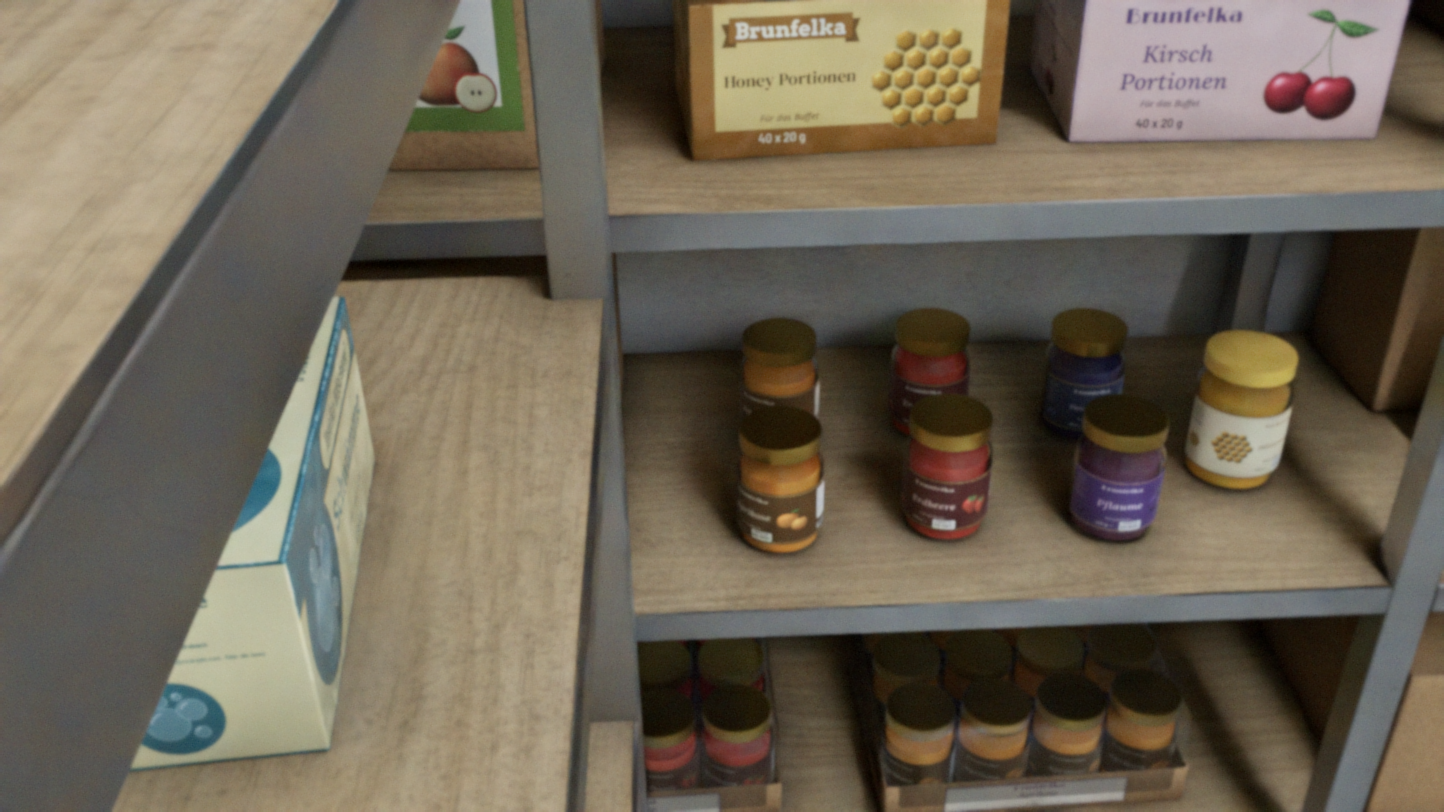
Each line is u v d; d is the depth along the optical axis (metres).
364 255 0.906
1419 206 0.916
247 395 0.138
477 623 0.565
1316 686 1.441
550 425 0.691
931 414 1.122
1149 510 1.131
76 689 0.098
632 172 0.963
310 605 0.492
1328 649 1.410
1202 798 1.379
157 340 0.115
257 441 0.140
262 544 0.466
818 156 0.983
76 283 0.123
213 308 0.129
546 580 0.588
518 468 0.659
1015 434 1.290
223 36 0.184
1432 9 1.212
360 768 0.500
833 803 1.381
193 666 0.478
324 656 0.509
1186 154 0.974
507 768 0.498
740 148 0.977
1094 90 0.975
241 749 0.500
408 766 0.500
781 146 0.980
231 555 0.461
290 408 0.538
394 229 0.897
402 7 0.222
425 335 0.771
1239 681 1.518
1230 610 1.099
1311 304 1.441
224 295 0.132
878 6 0.934
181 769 0.501
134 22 0.190
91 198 0.139
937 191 0.927
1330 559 1.127
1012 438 1.284
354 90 0.187
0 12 0.195
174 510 0.117
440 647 0.554
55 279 0.124
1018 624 1.098
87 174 0.144
